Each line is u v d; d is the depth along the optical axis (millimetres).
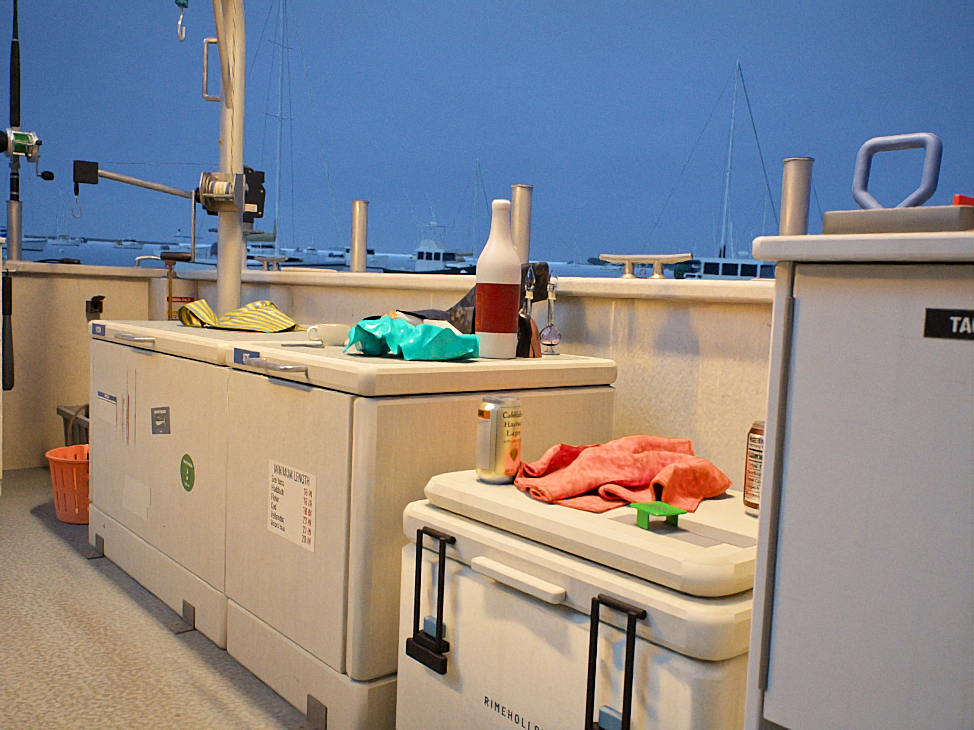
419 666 1308
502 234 1584
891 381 745
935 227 770
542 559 1106
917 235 696
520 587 1101
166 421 1978
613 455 1274
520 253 2190
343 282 2650
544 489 1185
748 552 1000
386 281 2475
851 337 771
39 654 1731
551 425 1607
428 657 1246
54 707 1522
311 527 1485
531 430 1576
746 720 858
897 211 796
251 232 3421
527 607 1125
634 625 964
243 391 1675
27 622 1887
